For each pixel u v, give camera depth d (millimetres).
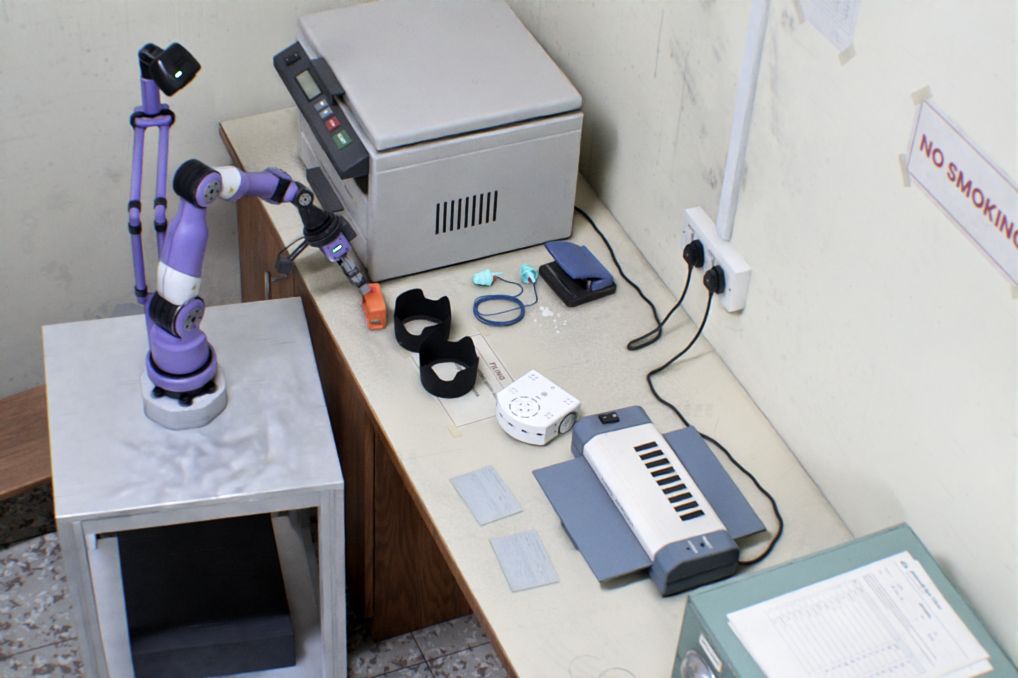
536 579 2754
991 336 2379
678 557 2700
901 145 2475
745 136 2881
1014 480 2402
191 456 2962
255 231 3632
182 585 3359
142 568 3384
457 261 3299
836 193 2671
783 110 2759
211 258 3865
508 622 2690
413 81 3172
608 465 2849
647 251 3350
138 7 3385
